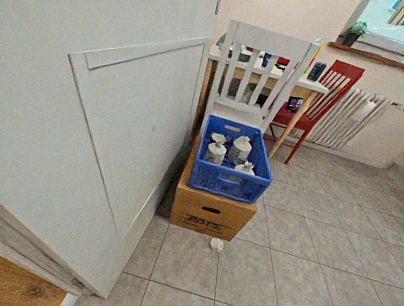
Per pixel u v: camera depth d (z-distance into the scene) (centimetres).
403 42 136.3
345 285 87.3
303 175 152.3
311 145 196.1
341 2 120.7
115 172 35.9
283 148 181.4
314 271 89.1
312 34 134.8
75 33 17.7
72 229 28.9
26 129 16.5
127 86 29.3
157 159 61.5
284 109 139.7
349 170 178.3
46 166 20.0
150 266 74.2
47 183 20.9
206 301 69.5
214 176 63.3
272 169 148.4
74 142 22.7
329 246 102.7
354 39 129.5
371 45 140.6
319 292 81.9
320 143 180.6
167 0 31.6
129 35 25.4
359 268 96.3
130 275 70.2
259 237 96.5
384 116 162.4
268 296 75.8
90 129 24.2
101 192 33.5
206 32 63.4
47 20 15.0
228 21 140.0
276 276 82.9
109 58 22.8
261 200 118.1
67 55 17.7
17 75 14.3
